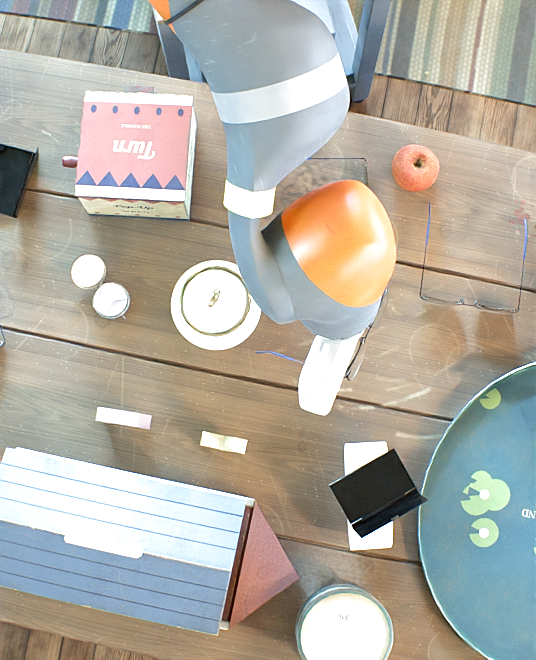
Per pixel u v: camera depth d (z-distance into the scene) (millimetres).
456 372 1683
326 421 1675
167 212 1661
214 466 1669
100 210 1672
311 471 1667
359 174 1718
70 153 1724
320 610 1559
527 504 1655
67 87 1736
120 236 1709
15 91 1736
